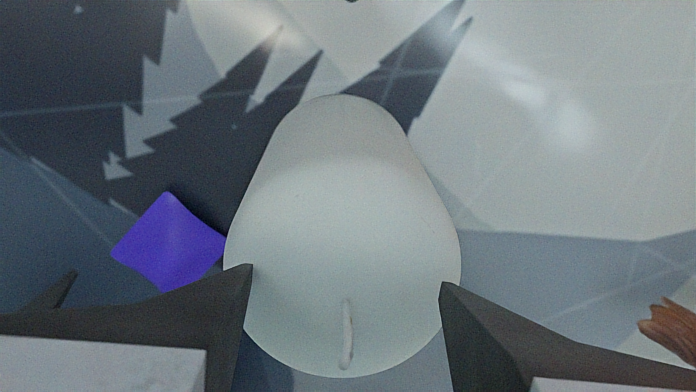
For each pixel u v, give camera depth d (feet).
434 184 0.897
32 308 0.796
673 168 0.900
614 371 0.315
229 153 0.871
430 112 0.859
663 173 0.902
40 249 0.914
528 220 0.922
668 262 0.955
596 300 0.975
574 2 0.813
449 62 0.835
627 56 0.840
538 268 0.952
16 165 0.867
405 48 0.826
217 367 0.319
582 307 0.979
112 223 0.903
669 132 0.880
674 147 0.888
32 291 0.938
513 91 0.852
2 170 0.869
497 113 0.862
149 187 0.885
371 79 0.840
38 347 0.263
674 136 0.883
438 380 1.020
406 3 0.806
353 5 0.805
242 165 0.878
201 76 0.831
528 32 0.824
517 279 0.957
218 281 0.409
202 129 0.857
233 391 1.015
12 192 0.881
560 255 0.945
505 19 0.817
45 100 0.836
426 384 1.022
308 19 0.809
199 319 0.322
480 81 0.846
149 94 0.838
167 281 0.875
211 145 0.866
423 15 0.812
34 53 0.814
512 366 0.314
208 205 0.898
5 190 0.880
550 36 0.827
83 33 0.807
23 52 0.813
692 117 0.873
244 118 0.853
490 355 0.351
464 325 0.411
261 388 1.015
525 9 0.814
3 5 0.792
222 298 0.367
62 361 0.256
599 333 0.997
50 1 0.792
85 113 0.844
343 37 0.819
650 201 0.917
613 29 0.827
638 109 0.867
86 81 0.829
